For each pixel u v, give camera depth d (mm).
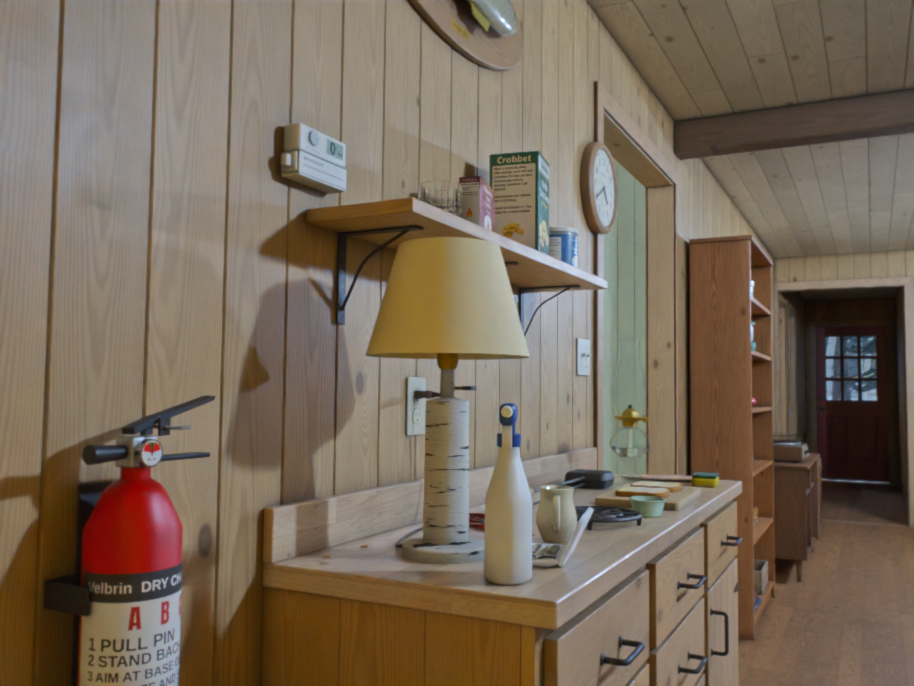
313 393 1319
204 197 1110
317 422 1327
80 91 938
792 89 3388
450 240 1216
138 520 872
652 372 3760
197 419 1092
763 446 4590
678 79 3293
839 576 5070
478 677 1037
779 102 3540
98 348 954
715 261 3909
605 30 2831
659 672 1492
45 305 893
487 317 1193
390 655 1097
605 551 1309
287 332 1263
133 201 1003
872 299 10618
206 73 1118
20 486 864
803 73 3218
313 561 1209
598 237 2663
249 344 1186
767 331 4615
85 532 876
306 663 1158
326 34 1367
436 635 1068
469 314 1182
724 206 5088
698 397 3908
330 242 1368
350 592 1126
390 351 1188
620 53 2997
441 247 1212
